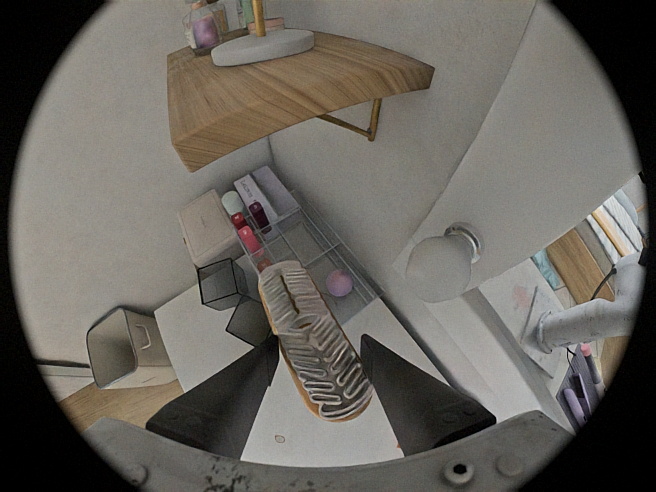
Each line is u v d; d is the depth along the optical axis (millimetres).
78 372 508
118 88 226
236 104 77
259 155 623
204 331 380
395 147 209
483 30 70
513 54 65
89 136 237
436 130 154
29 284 222
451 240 118
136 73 233
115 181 355
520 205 86
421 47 115
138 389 777
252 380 74
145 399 754
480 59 86
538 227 80
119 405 672
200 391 54
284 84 86
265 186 565
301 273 167
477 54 85
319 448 270
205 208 502
